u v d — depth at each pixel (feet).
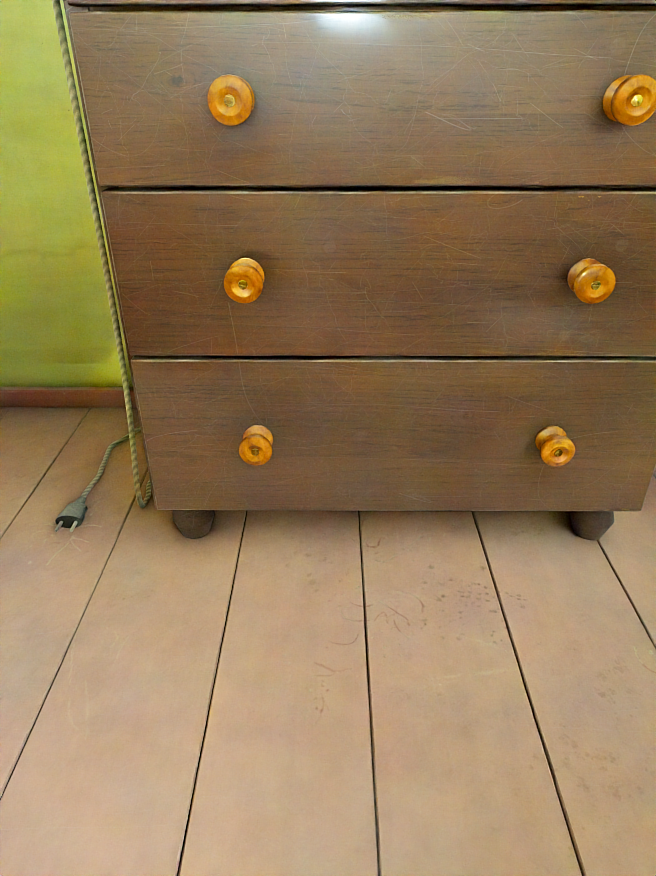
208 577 2.443
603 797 1.715
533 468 2.278
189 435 2.214
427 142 1.723
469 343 2.028
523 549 2.579
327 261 1.893
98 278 3.282
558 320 1.986
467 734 1.876
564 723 1.906
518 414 2.163
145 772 1.777
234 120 1.608
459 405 2.146
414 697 1.984
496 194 1.792
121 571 2.471
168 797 1.717
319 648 2.149
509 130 1.706
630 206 1.806
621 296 1.944
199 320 1.993
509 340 2.022
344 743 1.852
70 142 2.947
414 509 2.378
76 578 2.440
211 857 1.588
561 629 2.219
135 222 1.838
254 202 1.807
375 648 2.149
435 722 1.910
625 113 1.592
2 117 2.894
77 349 3.490
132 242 1.867
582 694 1.993
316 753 1.825
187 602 2.331
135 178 1.775
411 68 1.632
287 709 1.948
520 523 2.723
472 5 1.589
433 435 2.208
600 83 1.647
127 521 2.737
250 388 2.117
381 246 1.869
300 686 2.019
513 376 2.088
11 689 2.012
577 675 2.054
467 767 1.789
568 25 1.582
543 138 1.716
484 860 1.582
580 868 1.576
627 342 2.023
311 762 1.802
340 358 2.074
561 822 1.660
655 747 1.840
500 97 1.666
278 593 2.369
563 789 1.734
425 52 1.614
